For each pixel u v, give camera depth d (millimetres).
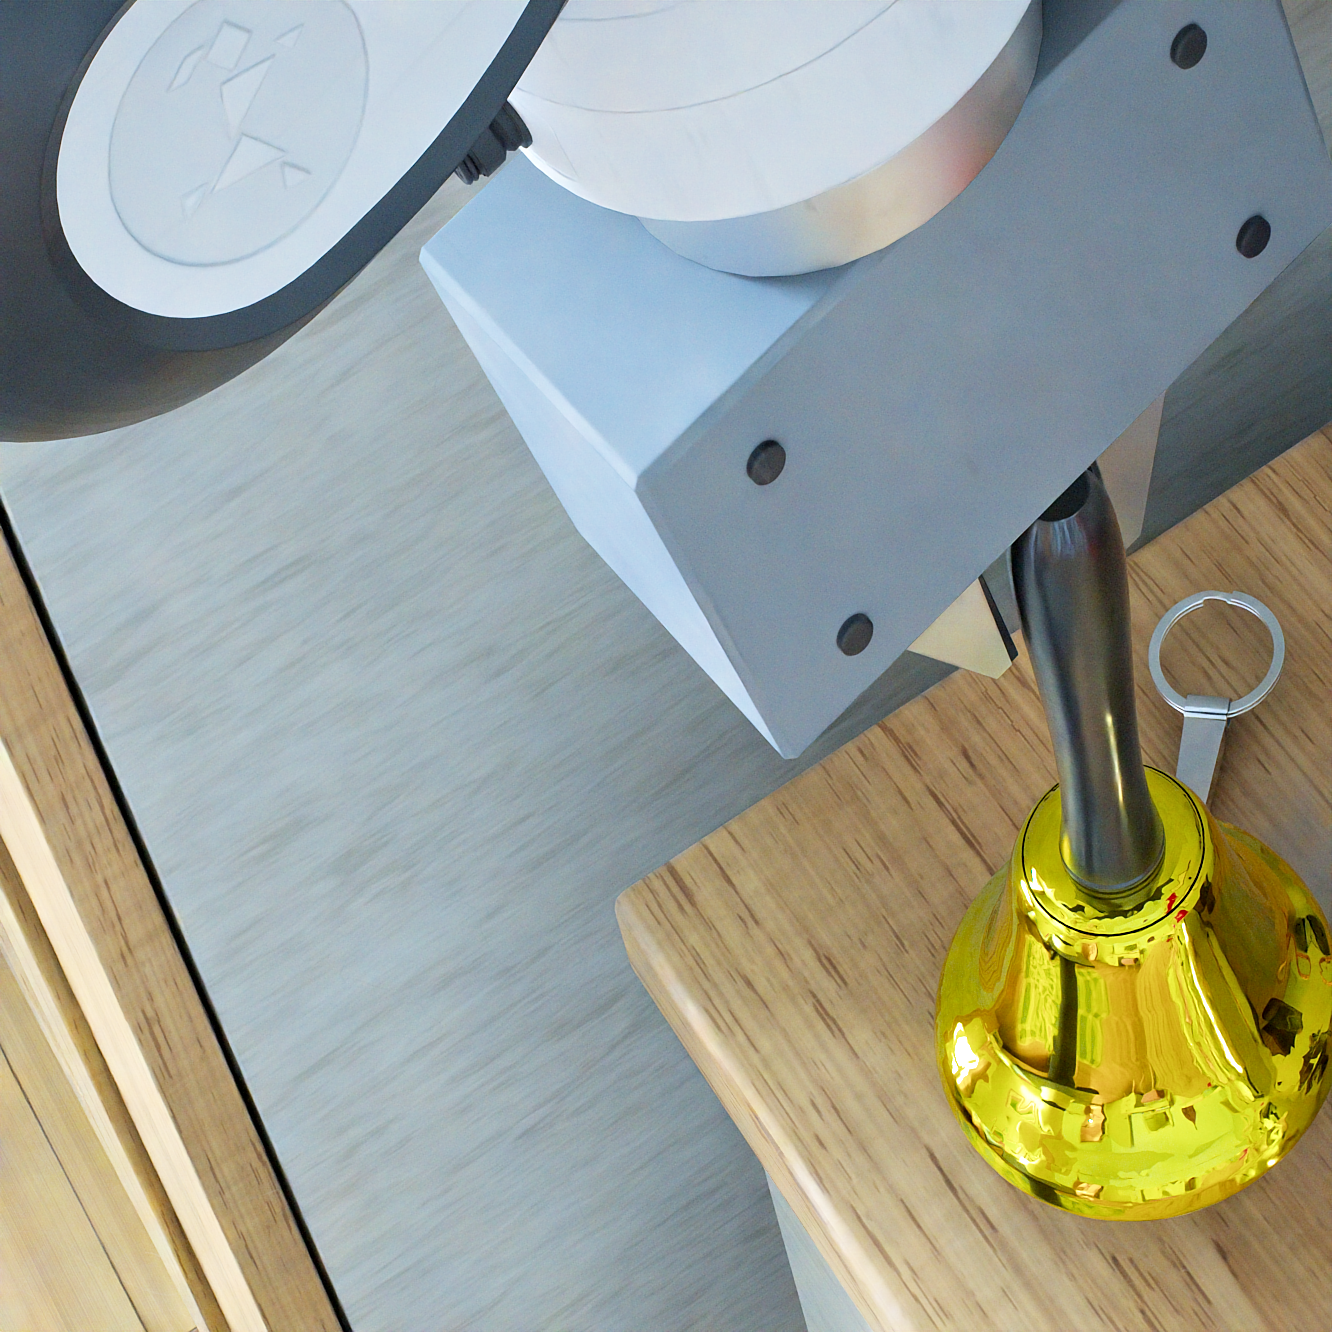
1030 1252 779
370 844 913
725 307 557
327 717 881
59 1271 1884
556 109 522
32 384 440
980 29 521
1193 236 593
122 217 428
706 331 556
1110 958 709
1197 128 580
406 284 821
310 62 432
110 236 428
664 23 499
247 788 881
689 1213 1062
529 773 927
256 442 824
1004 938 731
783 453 559
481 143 533
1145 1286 769
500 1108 994
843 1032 818
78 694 852
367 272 813
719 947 837
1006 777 848
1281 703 845
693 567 563
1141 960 709
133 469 810
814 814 853
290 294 446
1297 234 608
